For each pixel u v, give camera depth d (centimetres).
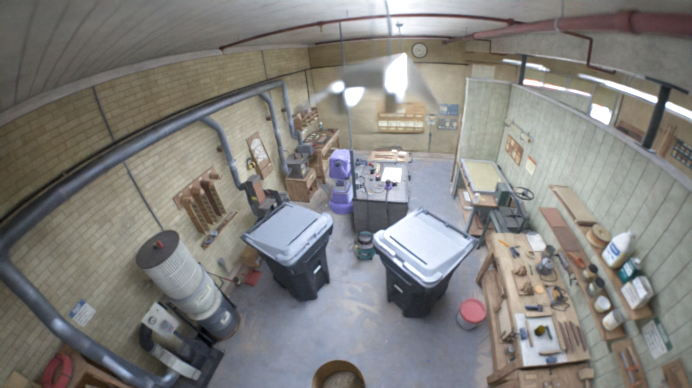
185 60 207.4
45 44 33.9
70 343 73.2
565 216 179.0
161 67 180.2
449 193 459.5
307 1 119.0
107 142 139.1
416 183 503.6
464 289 272.2
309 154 481.4
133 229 169.9
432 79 491.6
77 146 112.0
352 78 41.4
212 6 86.6
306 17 171.4
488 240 299.2
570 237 157.1
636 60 71.8
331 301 283.2
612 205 114.3
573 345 110.9
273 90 400.8
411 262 191.4
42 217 78.3
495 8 124.9
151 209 189.7
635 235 87.5
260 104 368.0
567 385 90.1
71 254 106.9
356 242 327.7
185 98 220.3
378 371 201.1
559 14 96.1
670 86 50.1
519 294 165.5
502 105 329.6
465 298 260.6
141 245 178.1
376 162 420.4
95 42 61.2
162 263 153.8
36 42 28.8
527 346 125.4
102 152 135.5
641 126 341.9
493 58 669.8
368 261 335.8
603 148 125.2
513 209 263.1
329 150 620.4
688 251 42.9
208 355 191.9
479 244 320.3
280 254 215.8
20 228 61.0
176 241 171.5
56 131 92.5
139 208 177.1
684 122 192.8
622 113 413.4
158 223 199.8
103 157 126.5
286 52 424.8
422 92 46.8
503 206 282.4
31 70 40.7
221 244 299.7
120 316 143.6
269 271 332.2
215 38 175.4
